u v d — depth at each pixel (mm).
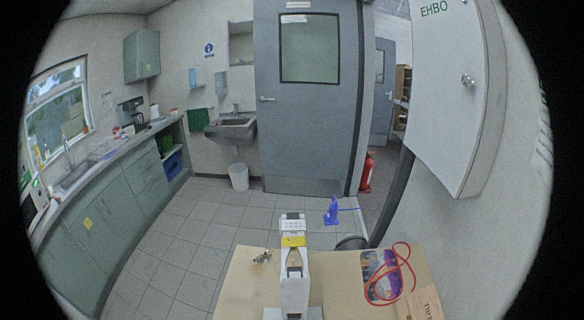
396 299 371
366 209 1775
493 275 113
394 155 2884
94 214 722
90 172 725
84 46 527
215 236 1497
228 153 2162
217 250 1359
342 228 1576
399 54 3723
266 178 1983
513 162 139
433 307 240
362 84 1397
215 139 1723
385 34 3519
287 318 276
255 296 443
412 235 636
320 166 1804
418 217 616
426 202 573
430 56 330
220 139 1719
